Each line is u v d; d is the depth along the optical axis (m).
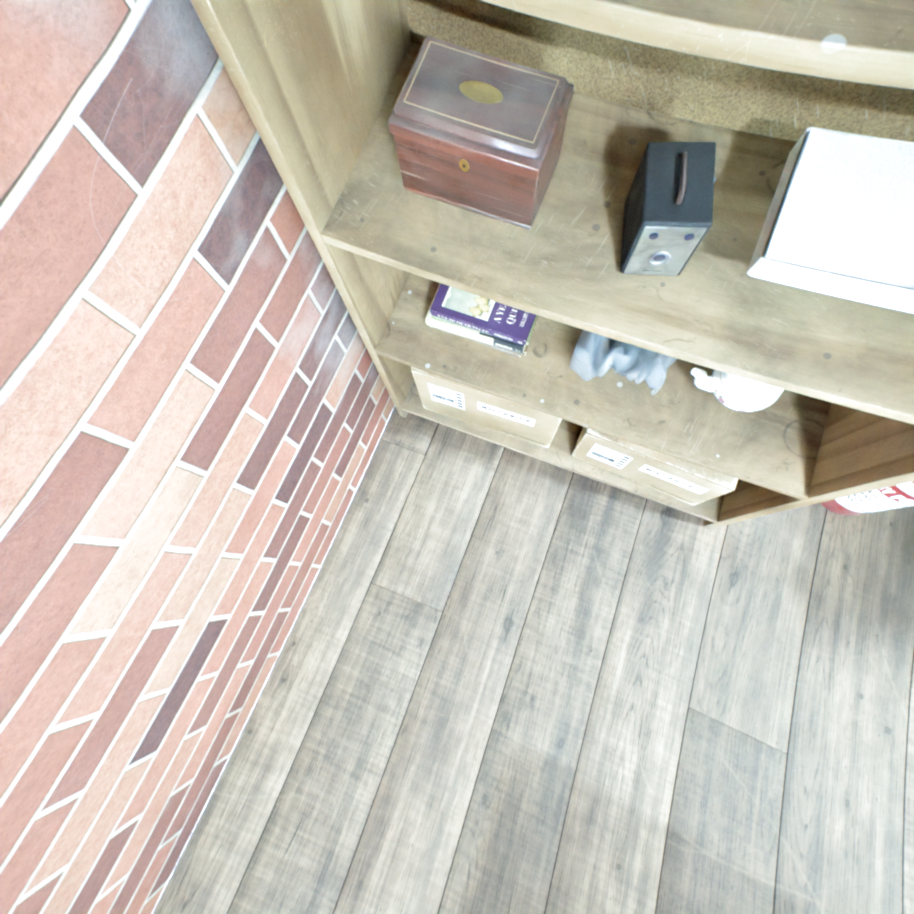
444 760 1.426
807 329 0.764
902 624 1.501
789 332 0.764
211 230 0.692
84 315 0.572
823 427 1.137
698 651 1.485
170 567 0.864
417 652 1.497
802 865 1.365
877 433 0.973
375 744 1.440
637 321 0.776
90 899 1.069
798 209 0.690
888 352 0.751
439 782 1.413
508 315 1.145
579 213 0.829
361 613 1.529
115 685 0.858
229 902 1.369
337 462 1.389
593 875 1.360
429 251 0.818
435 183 0.801
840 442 1.065
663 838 1.377
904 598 1.518
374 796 1.411
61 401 0.583
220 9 0.553
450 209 0.838
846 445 1.043
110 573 0.745
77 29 0.497
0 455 0.549
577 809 1.393
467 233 0.825
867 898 1.352
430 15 0.876
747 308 0.776
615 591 1.530
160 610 0.885
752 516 1.325
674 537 1.569
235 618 1.155
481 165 0.735
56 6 0.481
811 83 0.778
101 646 0.790
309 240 0.906
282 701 1.475
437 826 1.390
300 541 1.342
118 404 0.649
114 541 0.728
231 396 0.844
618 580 1.538
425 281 1.261
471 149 0.713
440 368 1.197
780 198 0.701
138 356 0.650
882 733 1.434
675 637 1.494
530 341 1.211
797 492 1.100
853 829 1.383
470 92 0.717
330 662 1.497
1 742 0.703
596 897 1.350
